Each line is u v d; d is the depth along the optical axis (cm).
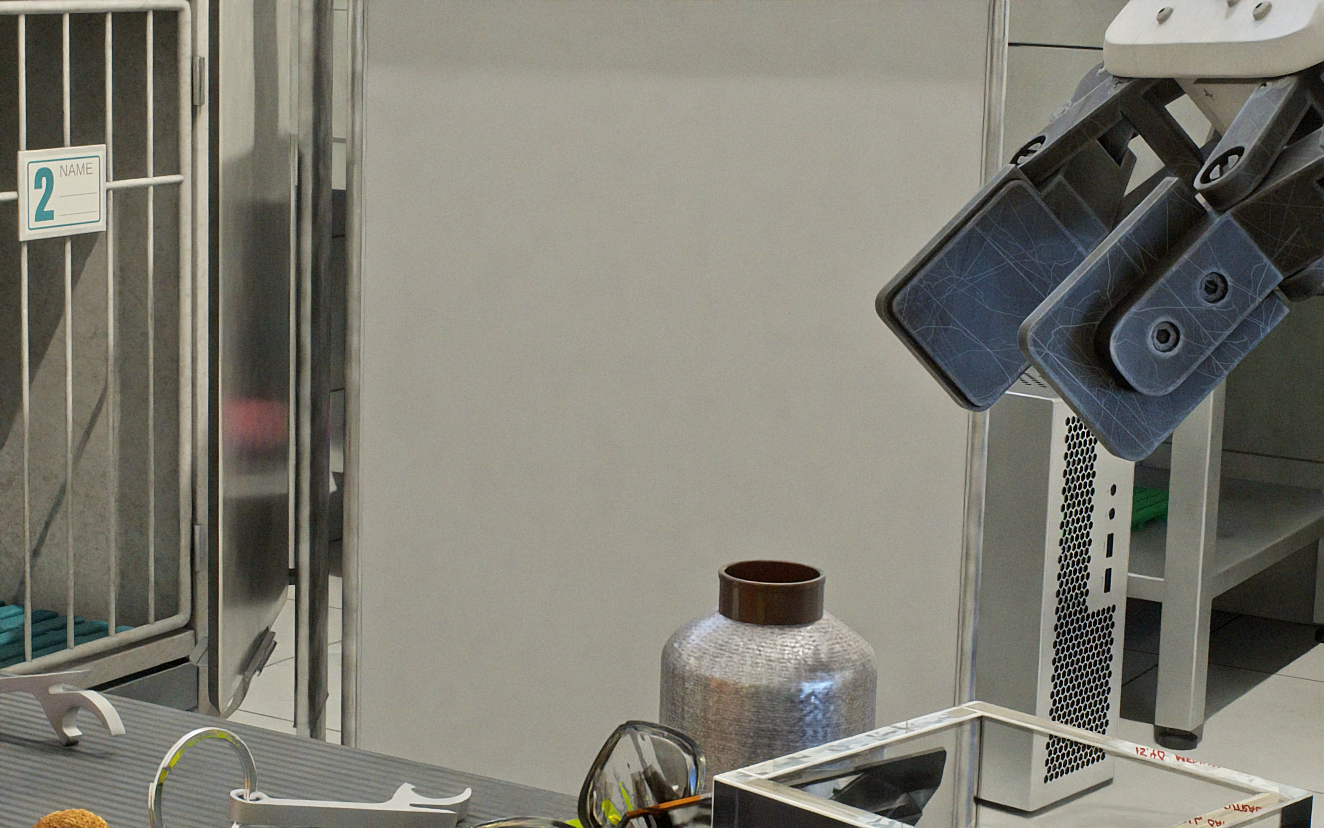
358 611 190.3
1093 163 57.1
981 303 55.6
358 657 190.8
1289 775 279.2
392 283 186.4
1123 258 48.4
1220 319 48.3
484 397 187.7
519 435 188.2
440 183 185.2
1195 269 48.0
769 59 183.5
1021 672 261.9
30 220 220.9
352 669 190.6
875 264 185.8
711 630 58.1
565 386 187.5
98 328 247.0
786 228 185.4
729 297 186.3
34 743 70.4
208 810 65.6
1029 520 259.3
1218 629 335.9
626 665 190.9
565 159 184.8
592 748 192.0
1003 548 261.5
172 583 246.7
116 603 250.5
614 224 185.5
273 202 213.3
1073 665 265.3
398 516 189.3
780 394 187.4
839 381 187.2
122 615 250.3
